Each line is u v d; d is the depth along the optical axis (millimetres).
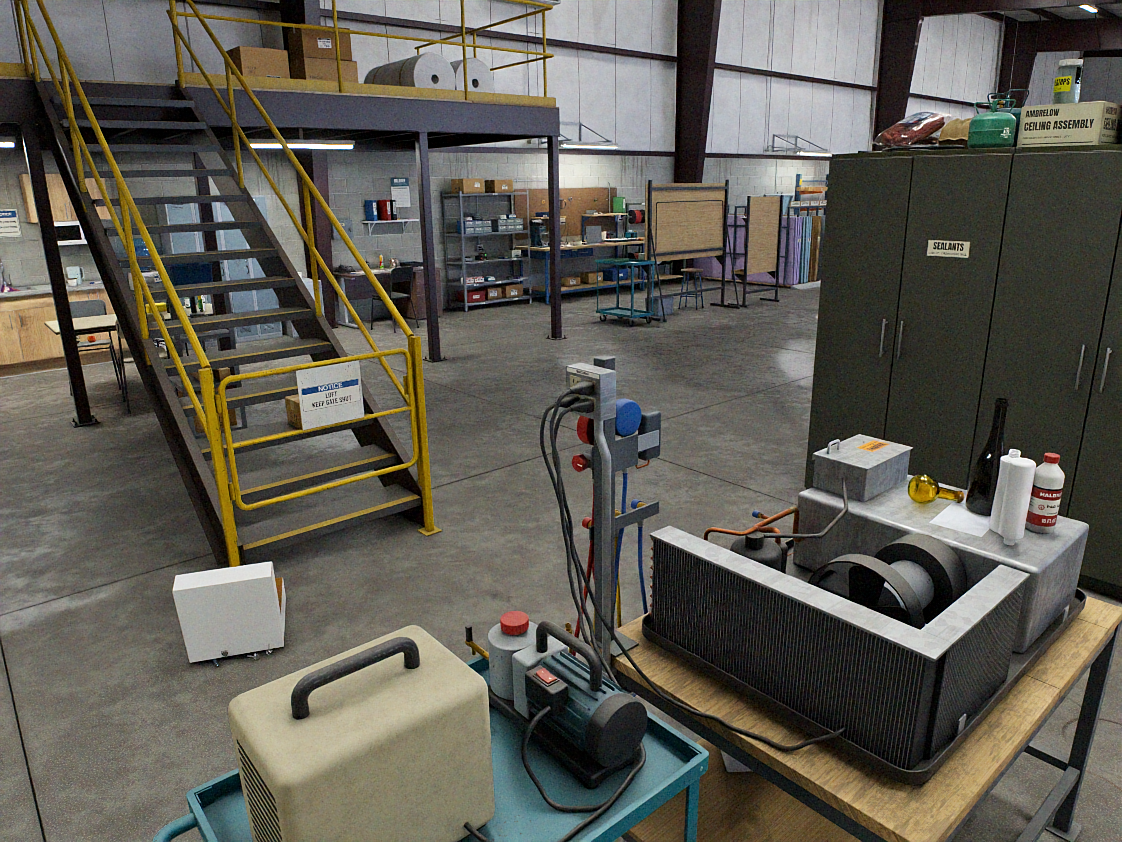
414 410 3989
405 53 10980
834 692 1481
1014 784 2345
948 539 1825
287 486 3972
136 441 5872
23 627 3318
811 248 14131
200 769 2480
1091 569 3402
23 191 8130
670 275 14874
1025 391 3475
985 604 1459
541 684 1312
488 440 5748
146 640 3217
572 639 1337
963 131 3992
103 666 3037
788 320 10601
